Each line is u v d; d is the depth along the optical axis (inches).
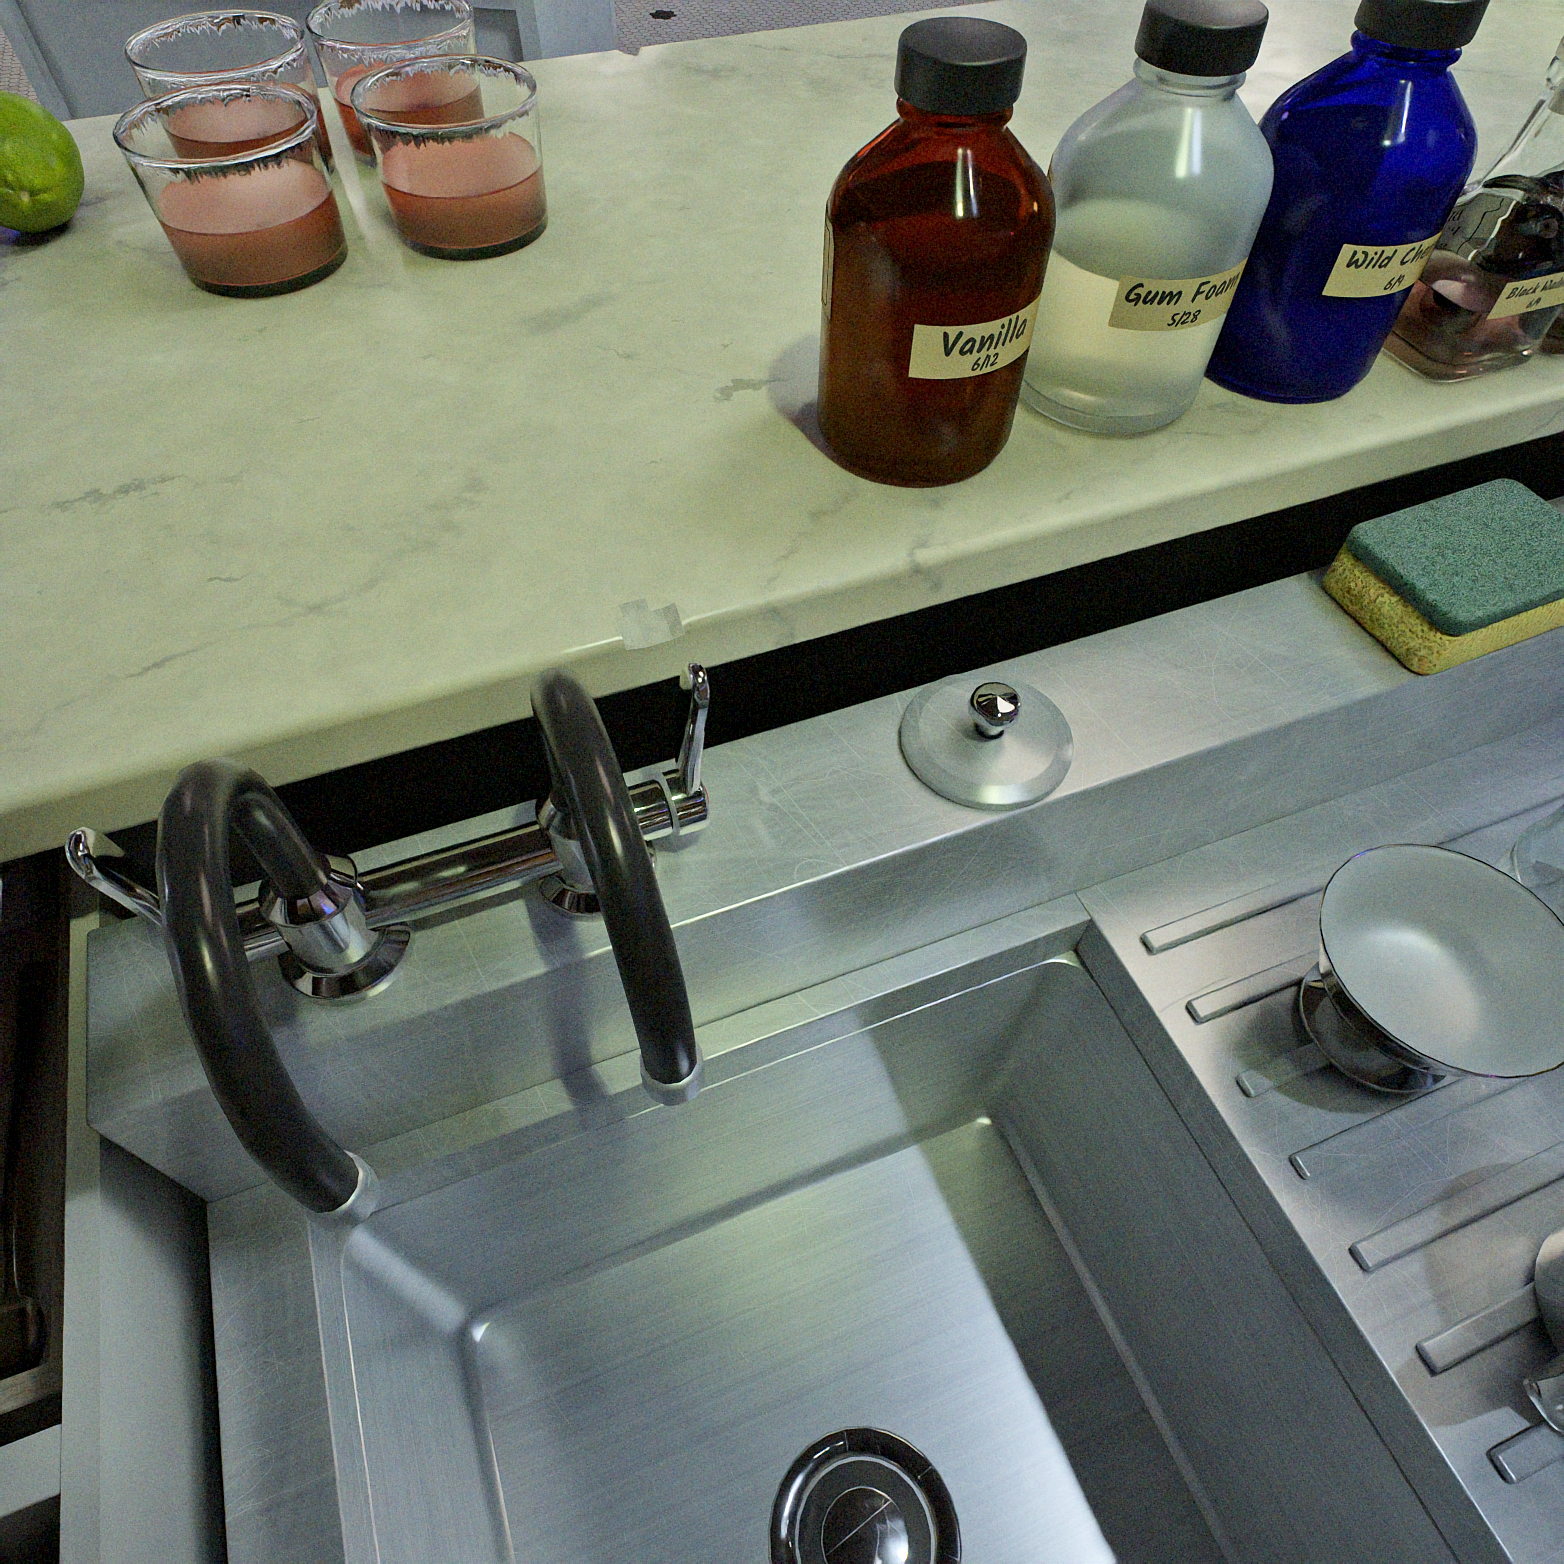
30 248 19.61
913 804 15.26
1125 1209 20.15
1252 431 16.61
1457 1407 13.63
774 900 14.42
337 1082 13.74
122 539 14.71
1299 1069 16.22
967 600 35.96
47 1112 18.04
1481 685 18.08
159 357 17.47
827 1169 24.04
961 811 15.20
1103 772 15.66
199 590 14.11
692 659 14.44
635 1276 22.77
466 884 13.10
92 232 20.01
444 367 17.40
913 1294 22.63
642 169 21.95
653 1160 19.07
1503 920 15.78
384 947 13.38
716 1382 21.57
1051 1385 21.62
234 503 15.21
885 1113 22.41
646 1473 20.61
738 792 15.35
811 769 15.62
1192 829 18.17
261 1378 13.66
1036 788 15.19
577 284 19.08
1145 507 15.64
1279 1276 15.70
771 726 37.27
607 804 8.99
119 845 16.86
